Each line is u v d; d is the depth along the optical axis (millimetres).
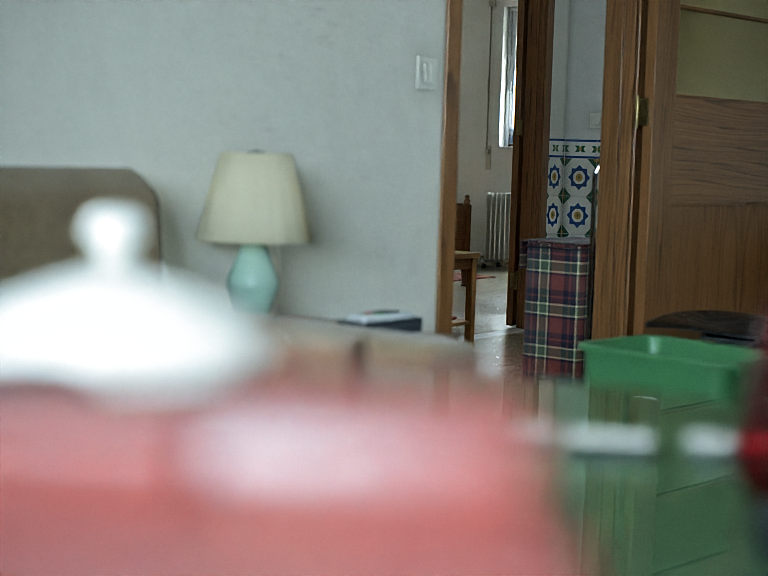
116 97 2648
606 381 3058
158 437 248
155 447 247
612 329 4338
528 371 4641
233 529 252
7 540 251
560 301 4551
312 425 258
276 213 2678
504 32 11292
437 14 3428
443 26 3452
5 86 2446
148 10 2692
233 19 2876
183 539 251
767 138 4675
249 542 250
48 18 2507
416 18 3363
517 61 7304
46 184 2371
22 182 2337
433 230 3490
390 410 253
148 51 2701
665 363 2942
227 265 2923
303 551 249
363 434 248
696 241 4451
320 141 3124
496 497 248
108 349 552
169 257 2791
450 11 3452
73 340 554
